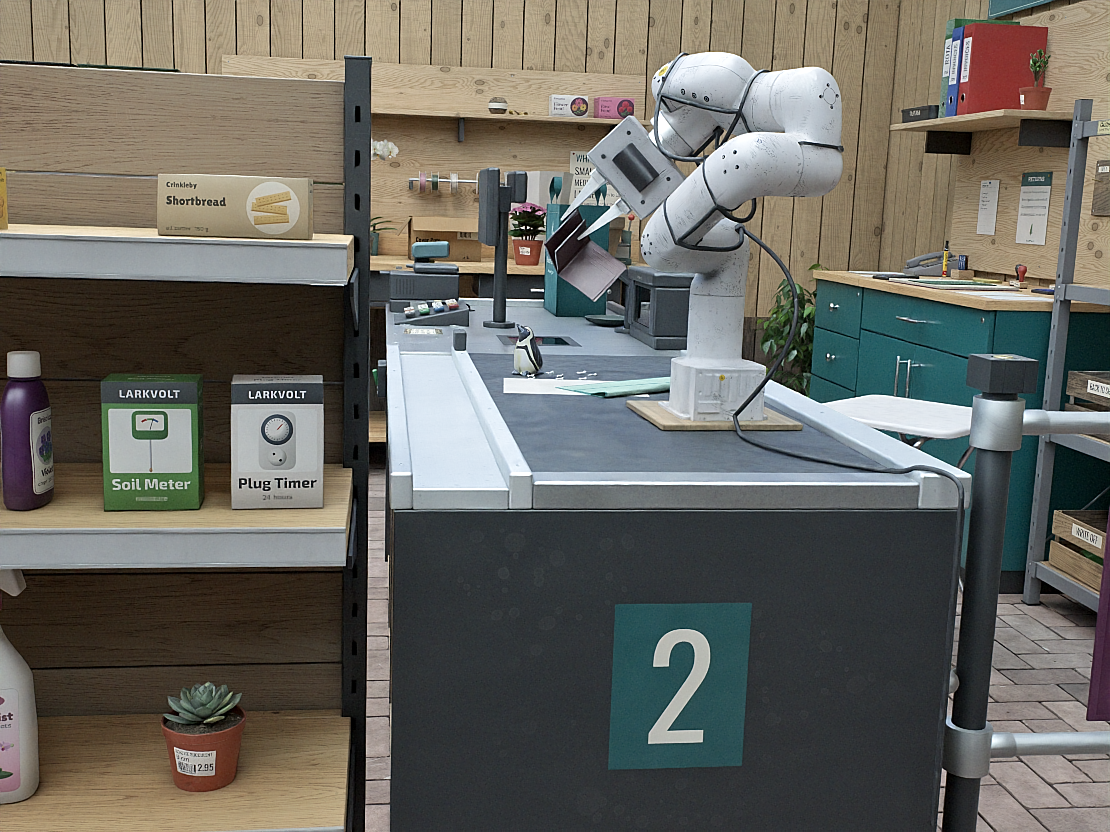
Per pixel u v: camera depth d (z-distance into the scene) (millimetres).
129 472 1263
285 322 1497
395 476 1345
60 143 1427
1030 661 3323
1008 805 2507
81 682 1540
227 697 1370
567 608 1398
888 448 1579
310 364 1510
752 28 5756
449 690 1396
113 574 1524
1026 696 3077
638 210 1831
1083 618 3695
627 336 2923
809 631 1444
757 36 5766
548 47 5645
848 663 1458
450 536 1365
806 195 1619
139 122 1435
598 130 5723
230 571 1542
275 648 1566
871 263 6032
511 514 1370
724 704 1445
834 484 1416
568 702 1418
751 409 1758
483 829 1431
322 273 1184
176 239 1159
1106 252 4116
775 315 5654
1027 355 3758
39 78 1413
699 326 1778
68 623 1525
